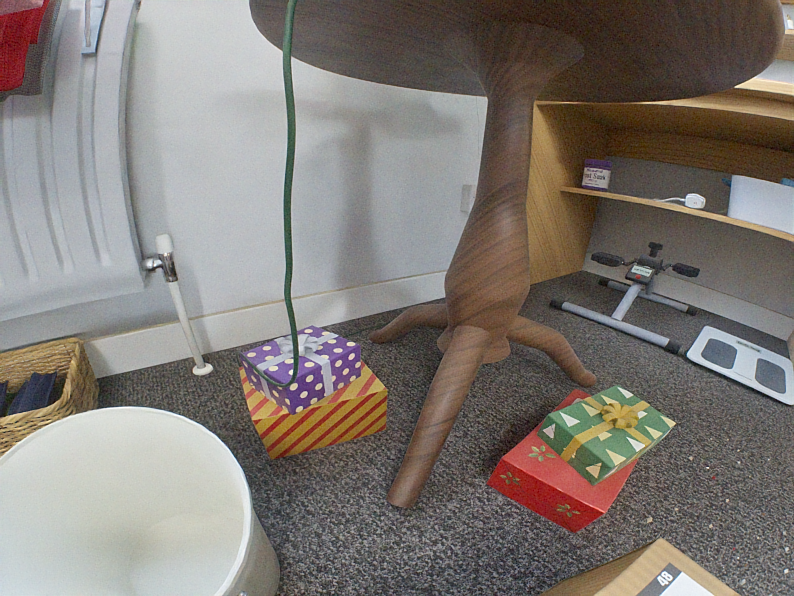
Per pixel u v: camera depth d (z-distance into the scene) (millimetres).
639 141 893
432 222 789
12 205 236
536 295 967
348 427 393
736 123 482
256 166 501
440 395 329
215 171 465
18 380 342
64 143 242
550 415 318
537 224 934
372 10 185
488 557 239
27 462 134
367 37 247
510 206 323
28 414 230
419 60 318
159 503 236
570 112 801
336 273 700
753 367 514
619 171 1032
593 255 807
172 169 422
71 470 169
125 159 339
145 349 505
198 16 295
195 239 499
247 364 346
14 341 348
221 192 489
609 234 1156
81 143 260
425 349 651
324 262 671
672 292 997
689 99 419
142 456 218
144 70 308
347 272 716
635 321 804
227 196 498
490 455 387
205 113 405
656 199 745
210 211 493
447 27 216
